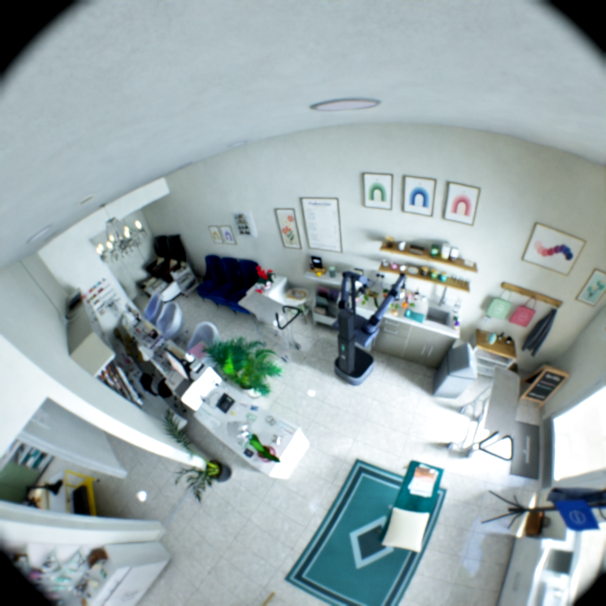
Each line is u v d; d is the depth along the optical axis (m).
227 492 1.935
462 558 0.999
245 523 1.653
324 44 0.178
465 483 1.606
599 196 0.704
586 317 1.312
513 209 1.358
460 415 2.198
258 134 1.484
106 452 1.980
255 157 2.399
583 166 0.685
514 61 0.114
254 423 1.898
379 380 2.856
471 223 1.705
